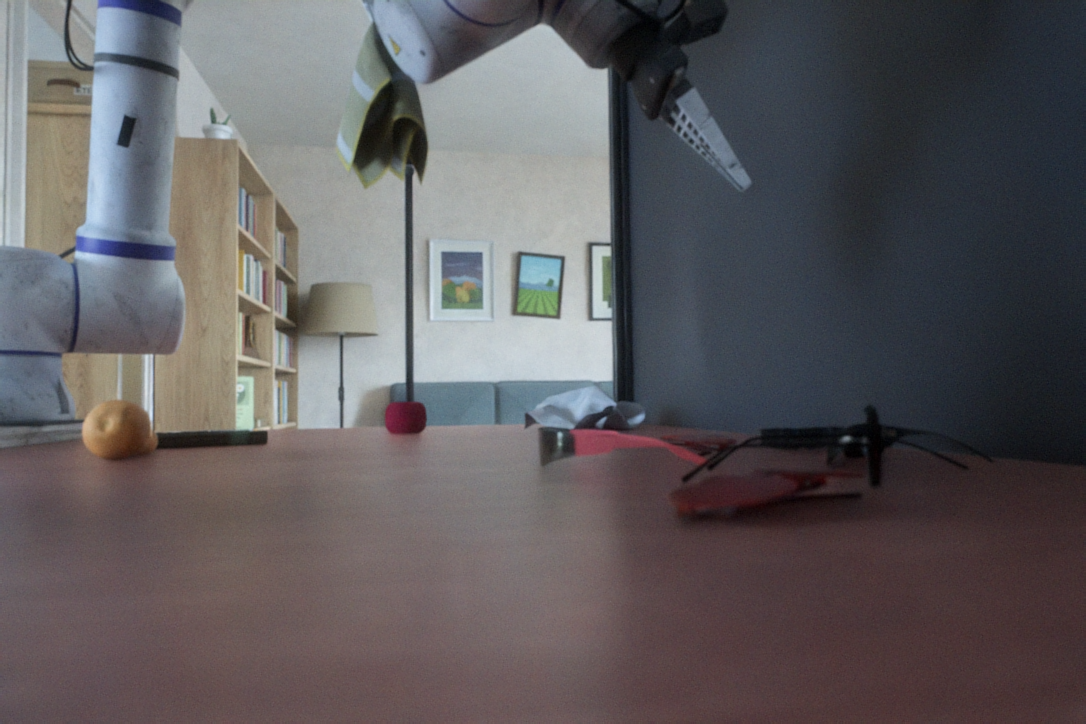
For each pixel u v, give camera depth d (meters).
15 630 0.219
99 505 0.488
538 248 4.984
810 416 1.095
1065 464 0.673
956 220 0.803
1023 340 0.717
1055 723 0.148
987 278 0.761
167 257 1.417
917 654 0.189
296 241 4.685
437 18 0.725
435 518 0.416
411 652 0.195
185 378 3.061
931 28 0.840
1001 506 0.432
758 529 0.368
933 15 0.837
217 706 0.162
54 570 0.298
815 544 0.329
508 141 4.747
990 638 0.200
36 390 1.280
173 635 0.212
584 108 4.223
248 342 3.589
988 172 0.759
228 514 0.441
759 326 1.250
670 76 0.765
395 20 0.743
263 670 0.184
